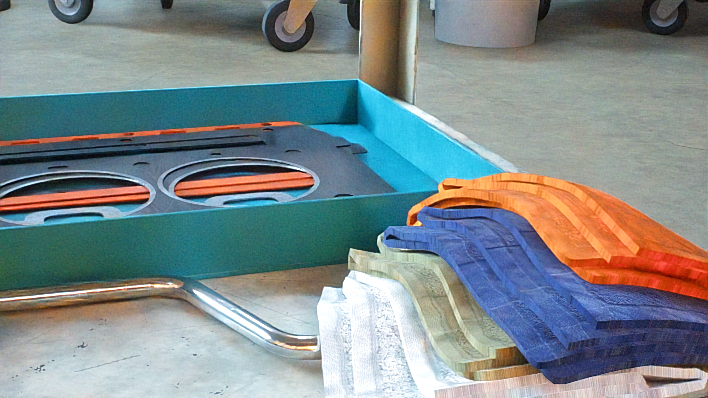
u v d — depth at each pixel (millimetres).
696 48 2653
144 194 678
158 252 553
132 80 2133
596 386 411
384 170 754
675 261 465
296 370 472
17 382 455
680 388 419
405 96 923
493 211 499
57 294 520
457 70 2315
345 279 535
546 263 457
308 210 574
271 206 566
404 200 593
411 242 515
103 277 547
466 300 465
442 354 439
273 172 735
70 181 711
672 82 2257
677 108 2030
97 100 803
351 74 2245
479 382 412
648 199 1497
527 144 1756
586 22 3001
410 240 514
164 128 828
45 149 754
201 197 686
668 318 426
